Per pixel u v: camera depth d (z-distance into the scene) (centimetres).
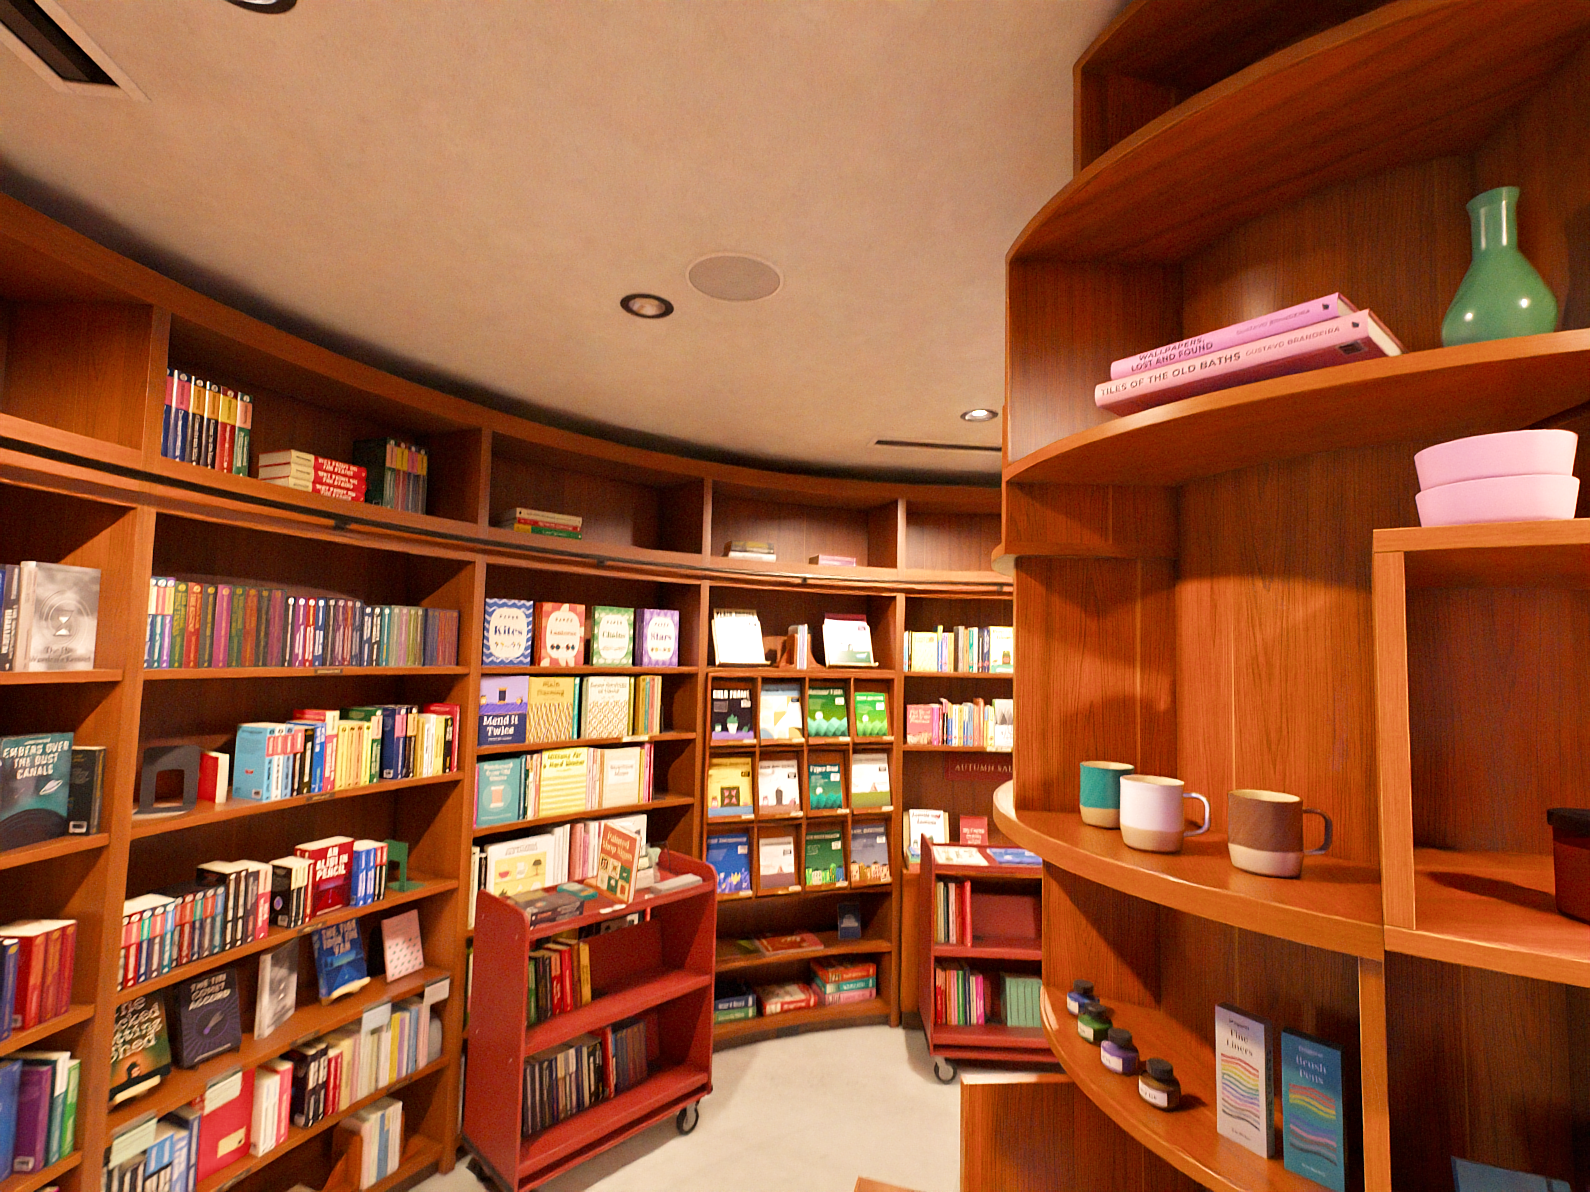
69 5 118.1
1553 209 84.7
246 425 207.9
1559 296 83.7
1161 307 126.0
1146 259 125.2
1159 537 125.6
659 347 244.7
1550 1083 89.4
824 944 370.4
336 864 233.0
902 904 367.5
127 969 178.6
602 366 262.4
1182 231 116.9
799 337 234.4
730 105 135.8
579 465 330.2
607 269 195.3
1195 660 120.0
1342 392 81.2
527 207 168.7
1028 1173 113.0
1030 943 338.4
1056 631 127.9
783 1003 359.7
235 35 123.0
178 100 138.1
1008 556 128.3
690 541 353.3
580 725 338.5
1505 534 62.3
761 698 356.2
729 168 153.4
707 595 346.5
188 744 218.5
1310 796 102.9
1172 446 102.9
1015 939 346.5
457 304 217.4
